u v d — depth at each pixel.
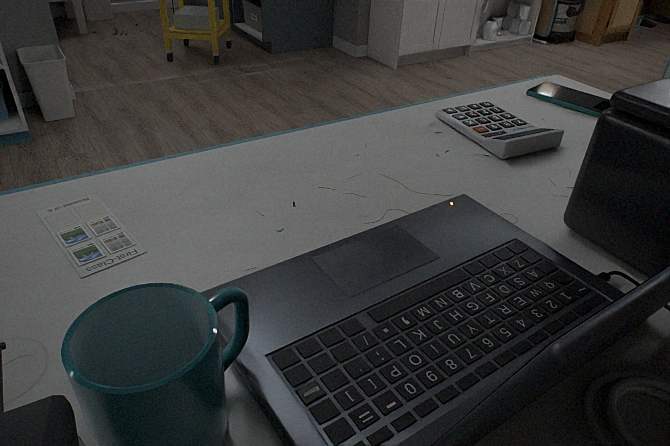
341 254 0.477
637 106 0.449
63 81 2.735
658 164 0.445
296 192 0.595
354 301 0.427
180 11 3.668
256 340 0.387
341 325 0.404
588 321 0.125
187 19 3.614
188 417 0.280
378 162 0.665
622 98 0.459
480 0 3.896
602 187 0.496
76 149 2.559
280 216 0.553
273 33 3.900
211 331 0.285
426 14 3.697
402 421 0.336
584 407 0.362
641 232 0.475
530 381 0.126
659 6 5.682
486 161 0.680
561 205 0.597
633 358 0.409
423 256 0.480
